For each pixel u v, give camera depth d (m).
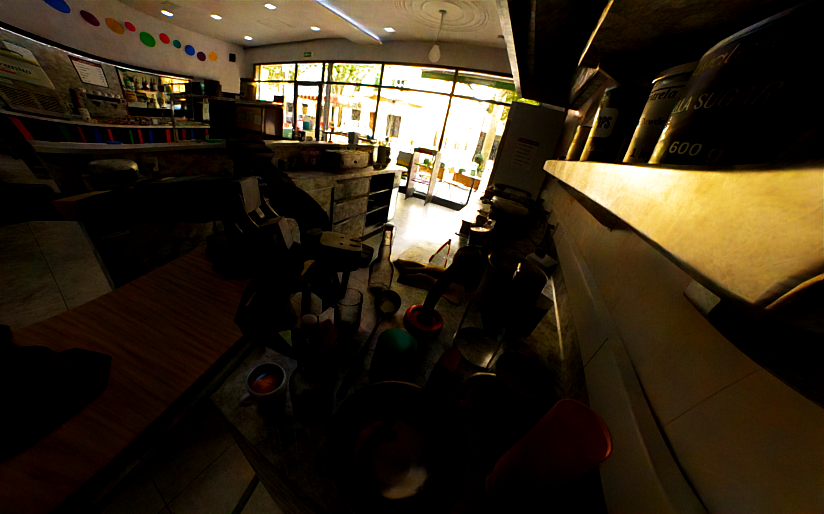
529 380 0.434
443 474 0.315
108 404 0.343
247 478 0.837
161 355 0.450
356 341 0.562
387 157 3.121
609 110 0.359
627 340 0.407
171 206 0.209
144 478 0.747
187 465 0.814
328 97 5.950
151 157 1.164
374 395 0.389
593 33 0.451
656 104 0.246
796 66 0.118
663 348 0.310
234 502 0.756
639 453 0.232
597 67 0.588
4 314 1.175
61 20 3.602
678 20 0.339
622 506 0.222
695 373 0.244
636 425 0.257
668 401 0.263
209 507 0.725
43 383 0.309
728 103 0.134
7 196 0.182
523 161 2.846
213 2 3.480
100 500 0.623
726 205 0.052
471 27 3.239
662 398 0.274
